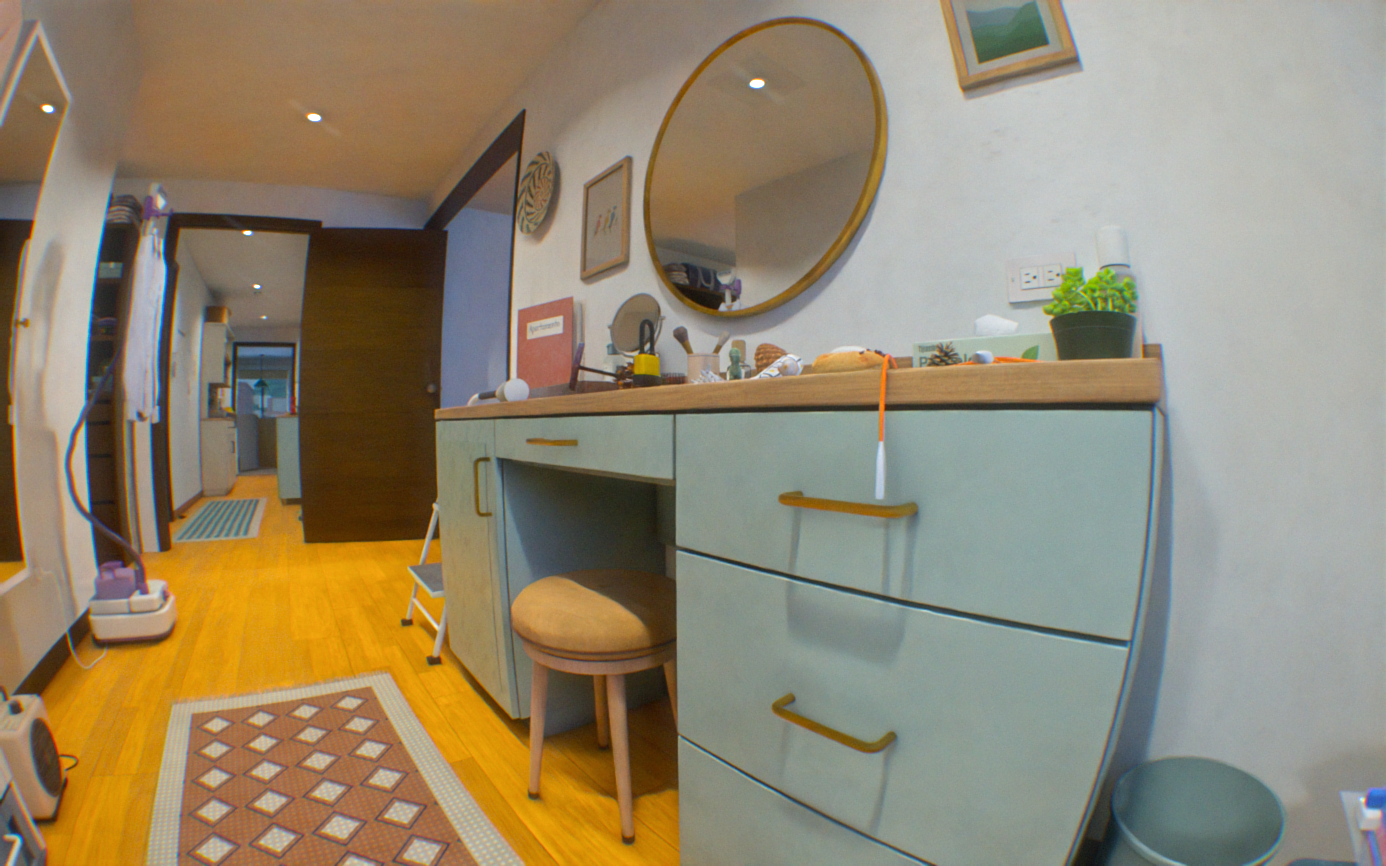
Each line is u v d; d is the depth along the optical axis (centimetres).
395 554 291.6
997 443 37.1
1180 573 55.9
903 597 43.3
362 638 167.5
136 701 90.9
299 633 162.8
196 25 117.1
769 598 54.8
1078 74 60.6
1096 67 58.0
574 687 124.6
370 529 320.4
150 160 195.1
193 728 89.7
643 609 87.2
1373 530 32.7
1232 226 47.3
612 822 89.2
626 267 153.6
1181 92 48.6
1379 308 30.8
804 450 51.2
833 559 48.8
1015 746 34.7
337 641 161.6
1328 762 32.2
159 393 235.7
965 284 81.0
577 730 123.5
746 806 57.5
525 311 160.1
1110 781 59.9
